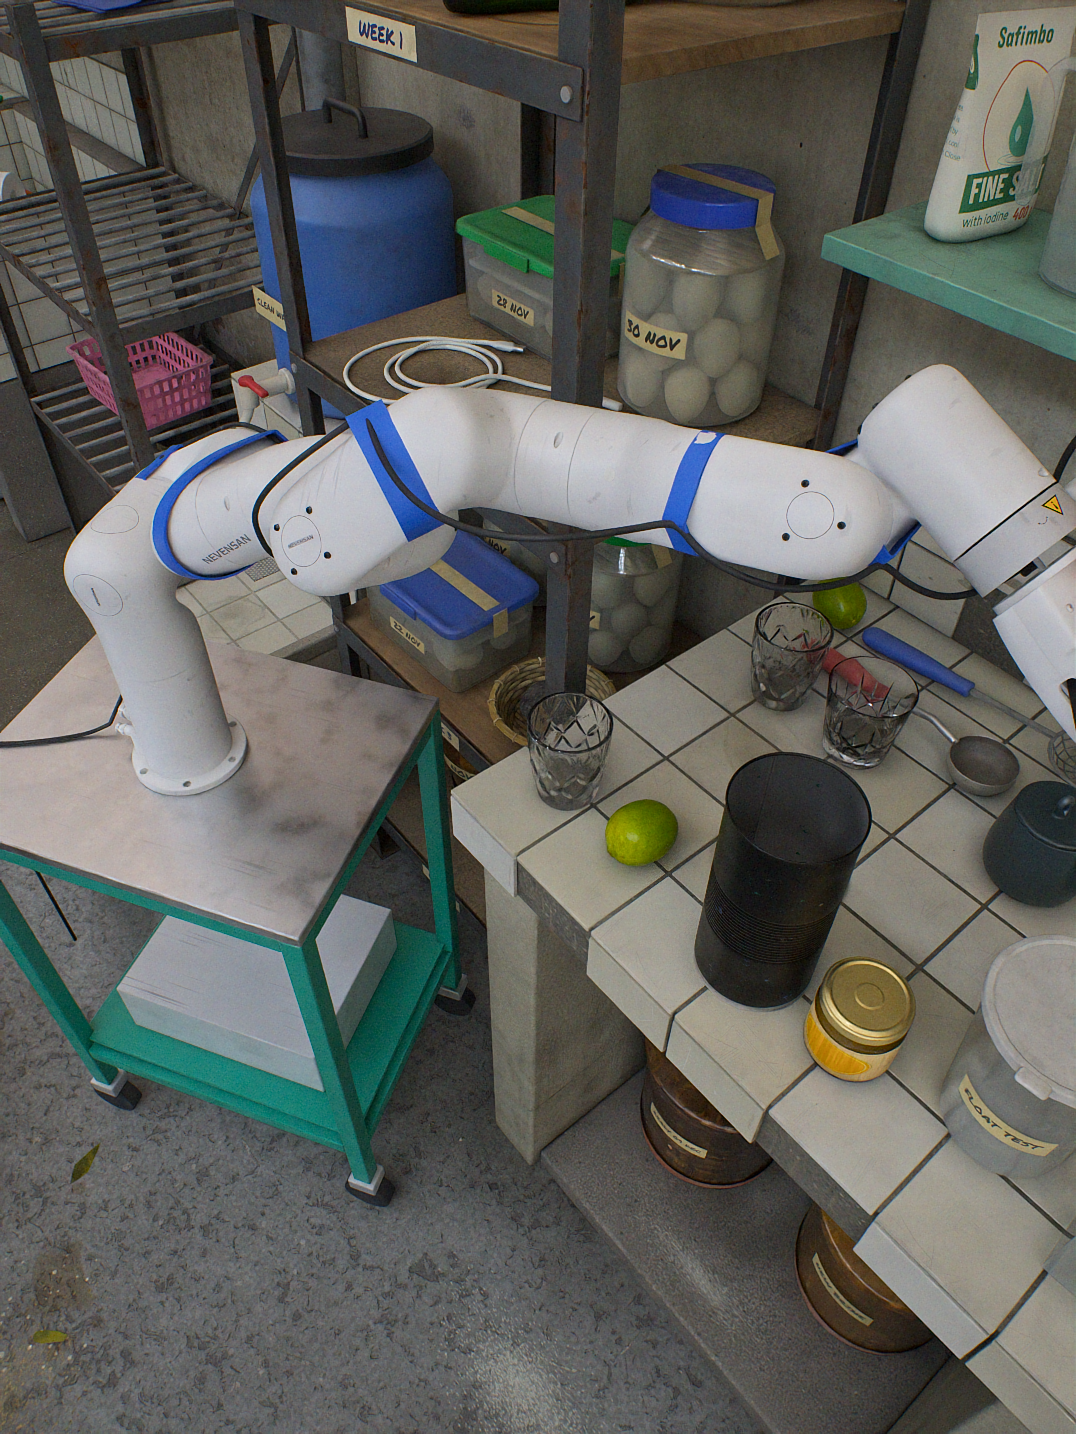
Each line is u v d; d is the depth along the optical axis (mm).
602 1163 1489
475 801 973
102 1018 1454
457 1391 1316
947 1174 727
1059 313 714
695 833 948
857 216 1005
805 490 587
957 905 894
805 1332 1329
